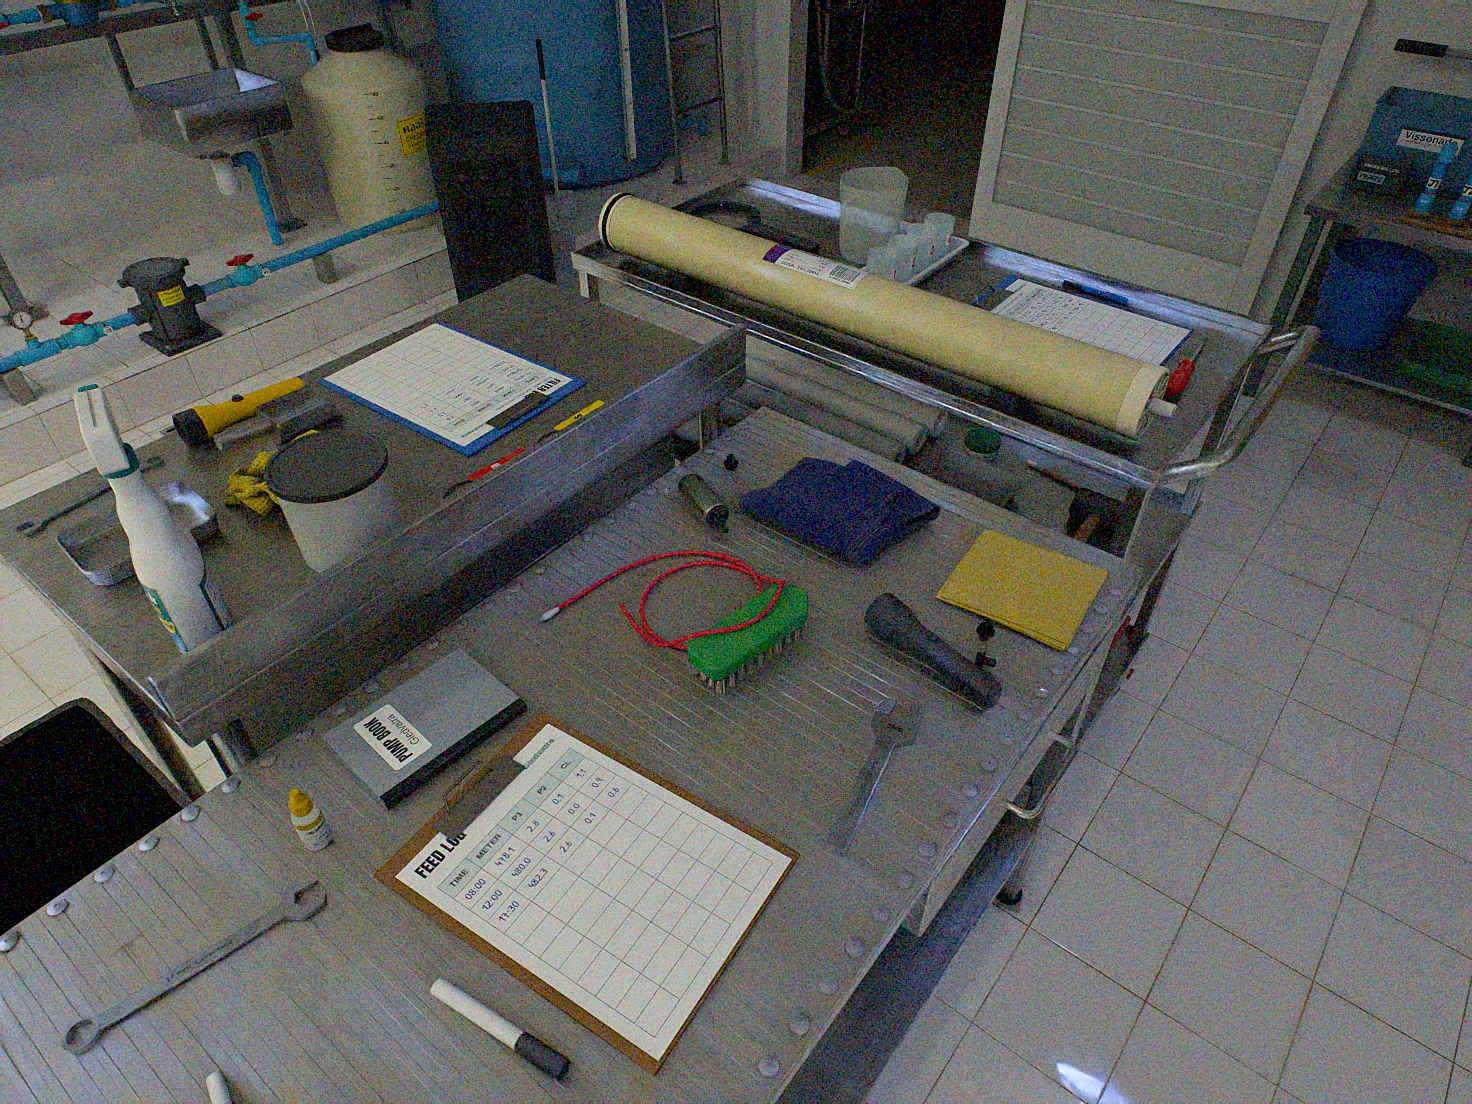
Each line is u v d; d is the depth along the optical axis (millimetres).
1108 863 1763
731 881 876
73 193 3320
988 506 1302
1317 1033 1536
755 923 849
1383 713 2032
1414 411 2923
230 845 905
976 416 1344
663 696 1047
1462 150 2594
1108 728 1999
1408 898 1712
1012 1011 1560
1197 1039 1528
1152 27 3102
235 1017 786
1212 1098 1463
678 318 3358
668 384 1325
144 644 1006
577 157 3759
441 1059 762
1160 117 3223
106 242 3460
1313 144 2988
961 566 1197
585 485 1272
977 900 1467
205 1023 782
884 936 847
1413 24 2730
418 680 1047
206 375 2935
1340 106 2934
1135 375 1222
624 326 1537
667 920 847
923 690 1054
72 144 3260
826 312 1448
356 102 3207
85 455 2722
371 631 1172
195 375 2908
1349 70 2875
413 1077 752
